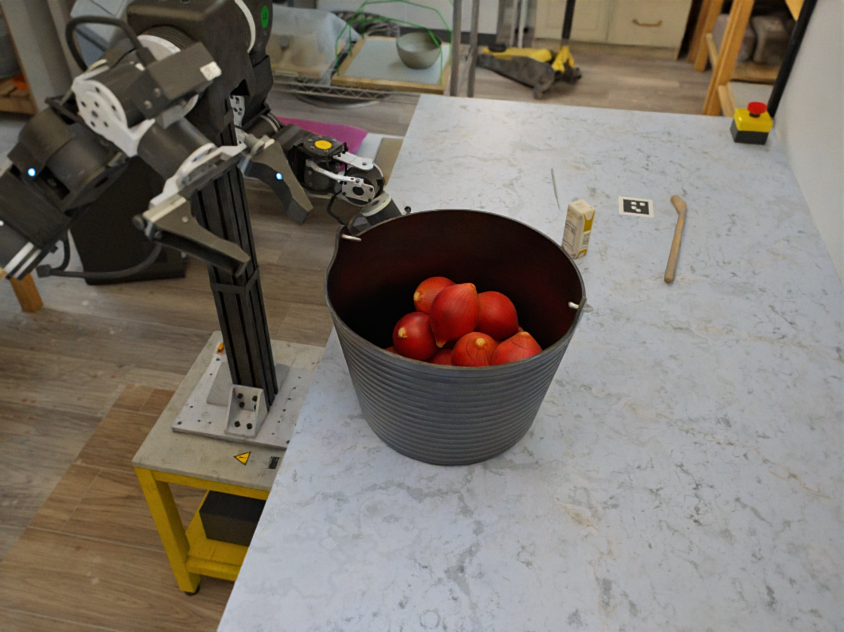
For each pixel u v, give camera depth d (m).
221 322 1.279
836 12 1.483
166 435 1.386
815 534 0.927
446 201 1.506
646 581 0.875
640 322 1.227
